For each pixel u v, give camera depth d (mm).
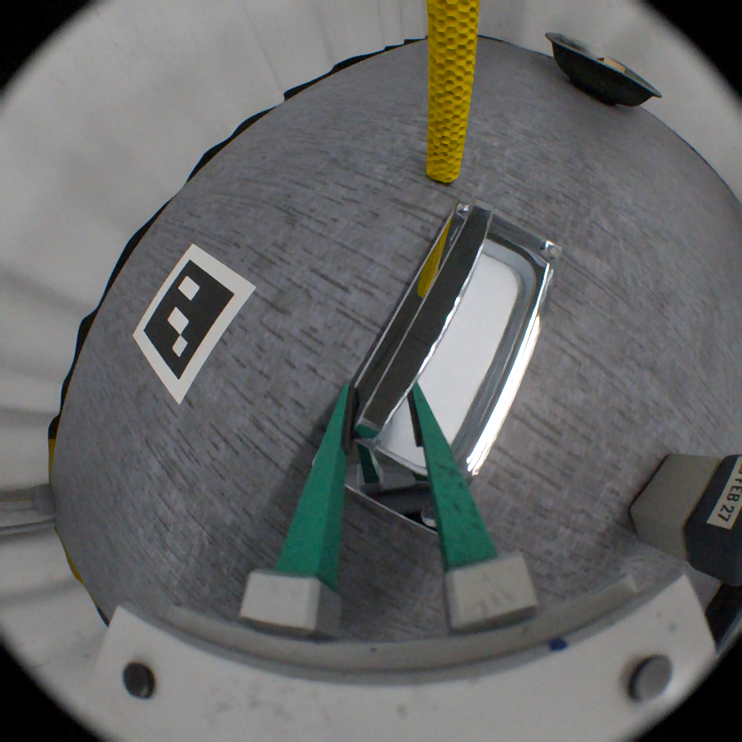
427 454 61
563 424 102
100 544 122
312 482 59
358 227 136
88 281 151
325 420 118
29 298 103
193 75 105
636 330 102
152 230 173
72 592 94
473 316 115
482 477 103
